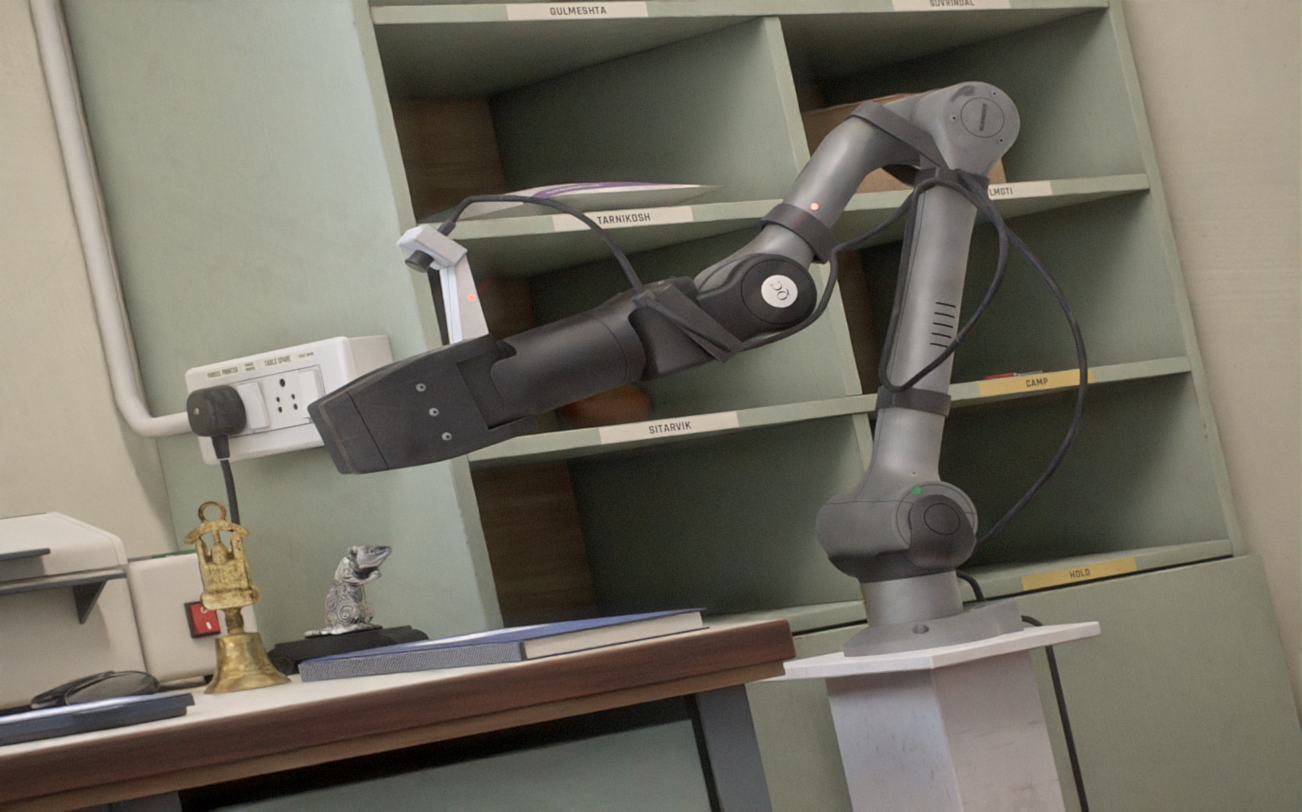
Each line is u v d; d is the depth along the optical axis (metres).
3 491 2.610
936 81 3.077
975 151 2.419
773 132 2.683
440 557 2.434
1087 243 2.972
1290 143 2.867
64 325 2.667
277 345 2.546
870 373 3.163
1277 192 2.884
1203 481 2.913
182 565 2.357
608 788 2.050
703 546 2.811
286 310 2.531
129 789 1.823
